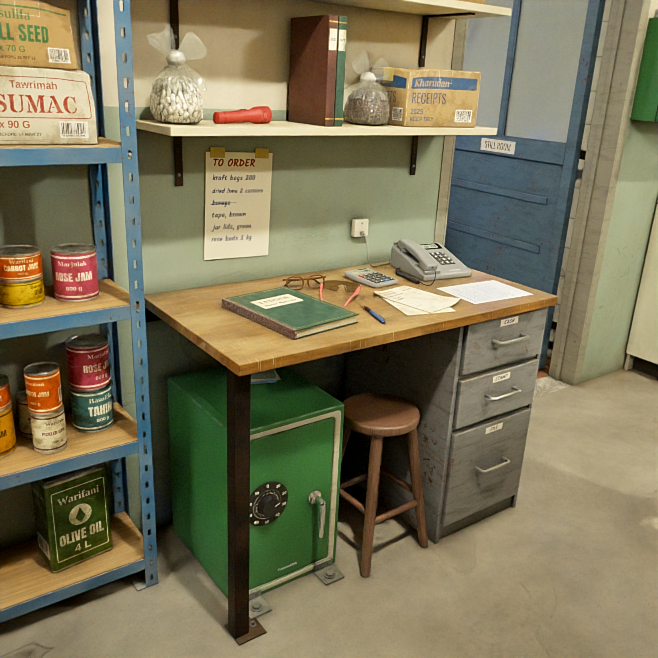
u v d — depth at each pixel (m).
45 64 1.390
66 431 1.748
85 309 1.552
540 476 2.523
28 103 1.380
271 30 1.858
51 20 1.376
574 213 3.396
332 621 1.796
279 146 1.981
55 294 1.608
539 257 3.385
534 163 3.328
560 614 1.859
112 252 1.747
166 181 1.814
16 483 1.571
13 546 1.866
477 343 1.920
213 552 1.877
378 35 2.063
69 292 1.588
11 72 1.348
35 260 1.530
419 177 2.333
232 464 1.556
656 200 3.257
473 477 2.110
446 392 1.963
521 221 3.451
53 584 1.736
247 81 1.862
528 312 2.016
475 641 1.754
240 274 2.035
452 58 2.255
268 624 1.776
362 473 2.378
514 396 2.106
